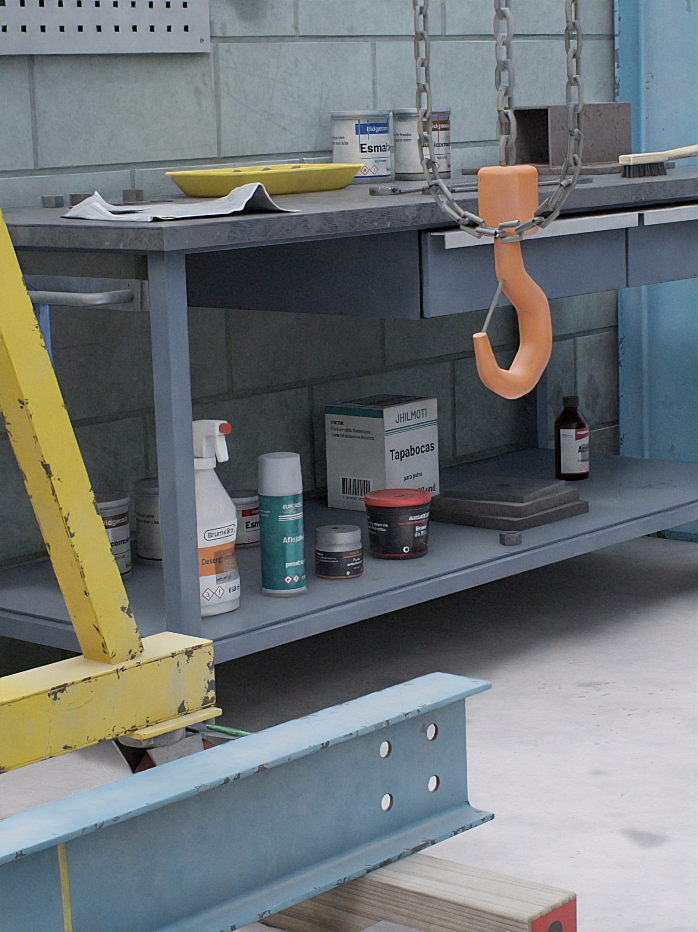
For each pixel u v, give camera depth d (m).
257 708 3.274
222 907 2.201
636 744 3.032
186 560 2.814
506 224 1.517
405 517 3.315
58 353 3.445
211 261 3.421
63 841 1.984
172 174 3.461
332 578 3.210
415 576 3.216
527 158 3.980
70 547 2.439
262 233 2.836
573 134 1.464
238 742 2.248
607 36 4.467
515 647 3.580
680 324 4.495
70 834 1.990
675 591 3.935
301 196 3.379
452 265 3.168
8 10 3.288
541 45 4.301
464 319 4.197
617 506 3.696
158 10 3.514
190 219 2.844
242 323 3.747
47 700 2.406
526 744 3.050
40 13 3.334
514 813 2.762
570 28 1.454
